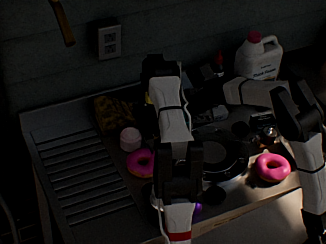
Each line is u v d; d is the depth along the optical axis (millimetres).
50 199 1585
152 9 1697
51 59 1649
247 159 1700
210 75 1532
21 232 2101
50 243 2134
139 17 1694
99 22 1613
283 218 1538
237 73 1897
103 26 1600
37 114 1737
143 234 1517
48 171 1659
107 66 1765
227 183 1648
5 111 1669
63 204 1576
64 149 1724
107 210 1568
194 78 1544
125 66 1796
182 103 1640
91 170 1674
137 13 1682
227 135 1769
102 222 1538
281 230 1509
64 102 1757
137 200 1597
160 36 1770
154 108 1327
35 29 1556
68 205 1577
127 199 1599
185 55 1876
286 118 1285
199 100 1563
